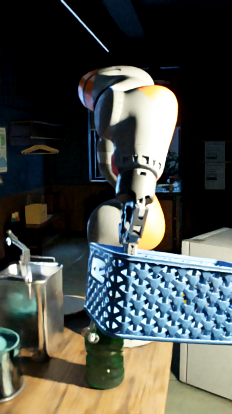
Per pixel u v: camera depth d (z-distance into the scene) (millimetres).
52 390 991
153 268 548
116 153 791
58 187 6359
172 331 558
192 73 5798
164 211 3830
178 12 4996
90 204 6307
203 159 5912
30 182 5643
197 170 5957
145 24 4999
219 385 2116
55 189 6376
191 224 6074
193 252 2152
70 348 1222
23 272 1186
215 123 5832
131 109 780
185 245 2182
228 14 3875
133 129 778
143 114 778
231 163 5848
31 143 5609
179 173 6163
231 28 5583
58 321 1211
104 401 944
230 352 2054
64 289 3987
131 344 1224
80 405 928
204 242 2144
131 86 937
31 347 1125
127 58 5932
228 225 5979
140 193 749
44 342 1121
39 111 5937
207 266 568
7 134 4901
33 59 5651
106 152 1190
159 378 1043
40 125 5527
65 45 6052
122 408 914
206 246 2095
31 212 5142
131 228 718
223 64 5704
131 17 4310
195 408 2039
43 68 6041
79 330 1352
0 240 4732
